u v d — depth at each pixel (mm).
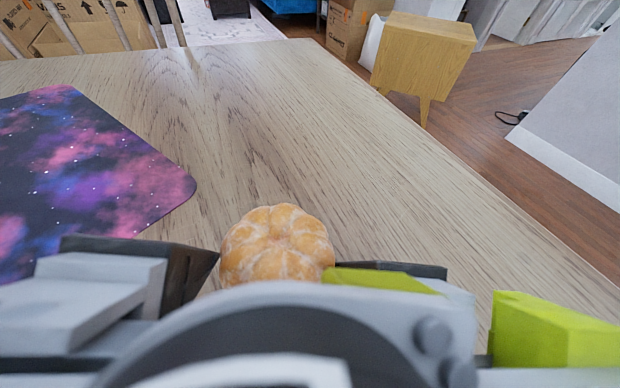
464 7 2497
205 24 2621
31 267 122
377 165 197
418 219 164
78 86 243
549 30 3084
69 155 177
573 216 1161
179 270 67
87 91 238
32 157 172
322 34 2725
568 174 1330
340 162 196
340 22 2109
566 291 137
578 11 3047
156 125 210
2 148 176
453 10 2174
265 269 92
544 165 1412
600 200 1244
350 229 154
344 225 156
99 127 200
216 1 2620
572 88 1216
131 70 274
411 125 242
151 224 145
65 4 1199
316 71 311
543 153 1405
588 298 136
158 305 57
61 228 138
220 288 124
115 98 233
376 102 268
